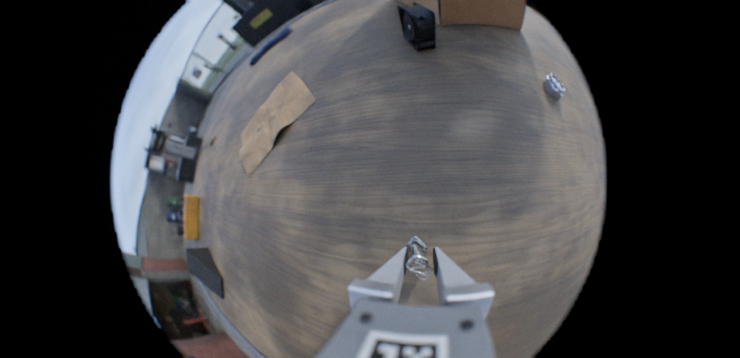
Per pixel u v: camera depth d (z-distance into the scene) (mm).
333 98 252
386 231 177
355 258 184
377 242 178
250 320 247
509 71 136
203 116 3874
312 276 202
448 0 125
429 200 165
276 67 400
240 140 374
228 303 301
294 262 218
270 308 224
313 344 175
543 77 98
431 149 174
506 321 82
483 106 154
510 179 129
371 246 180
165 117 2273
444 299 56
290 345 190
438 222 156
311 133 253
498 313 94
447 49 186
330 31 333
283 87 320
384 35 245
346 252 190
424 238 159
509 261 110
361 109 224
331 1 455
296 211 234
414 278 152
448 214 154
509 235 118
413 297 147
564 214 76
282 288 219
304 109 273
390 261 115
